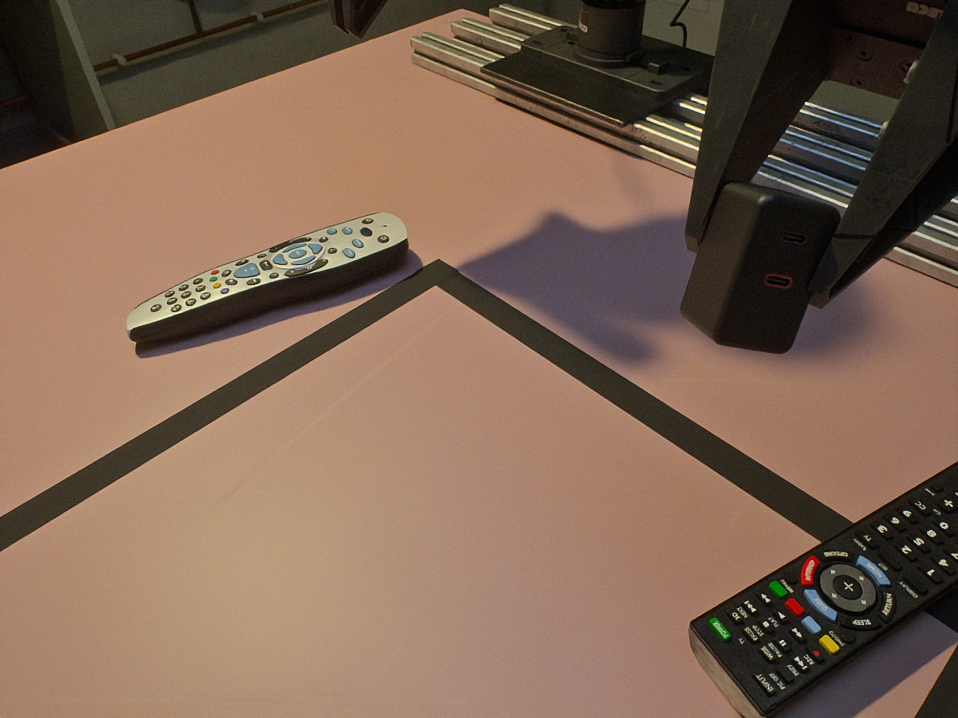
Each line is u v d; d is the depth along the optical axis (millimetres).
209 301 517
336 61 893
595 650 355
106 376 502
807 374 487
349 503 421
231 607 376
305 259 545
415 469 437
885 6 243
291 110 797
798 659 326
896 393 472
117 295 567
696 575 382
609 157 705
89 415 476
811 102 711
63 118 1615
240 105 810
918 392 472
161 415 474
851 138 679
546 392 481
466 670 349
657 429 455
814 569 359
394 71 867
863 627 337
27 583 389
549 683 344
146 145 747
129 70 1880
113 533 410
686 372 491
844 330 517
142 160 724
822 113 694
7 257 608
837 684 340
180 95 2005
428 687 344
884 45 254
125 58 1820
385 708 337
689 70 739
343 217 640
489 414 468
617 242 602
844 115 691
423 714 335
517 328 527
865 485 421
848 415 460
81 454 452
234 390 489
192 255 604
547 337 519
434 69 857
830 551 366
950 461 432
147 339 512
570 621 366
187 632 367
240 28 2038
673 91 712
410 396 481
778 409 465
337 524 411
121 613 375
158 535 408
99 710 340
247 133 760
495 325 530
